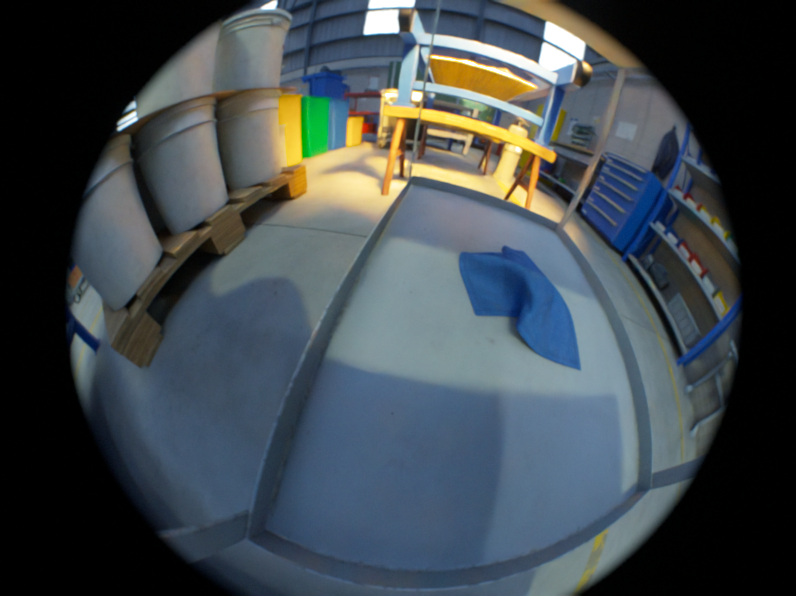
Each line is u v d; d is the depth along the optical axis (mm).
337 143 1694
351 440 127
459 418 148
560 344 206
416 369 173
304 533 66
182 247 277
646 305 691
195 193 280
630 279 868
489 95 864
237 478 152
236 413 222
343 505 91
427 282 247
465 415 150
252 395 251
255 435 211
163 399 168
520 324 192
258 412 236
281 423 107
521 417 149
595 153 255
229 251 460
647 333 498
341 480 105
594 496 74
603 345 216
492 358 188
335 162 1245
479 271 255
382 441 130
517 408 155
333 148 1680
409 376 168
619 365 192
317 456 114
